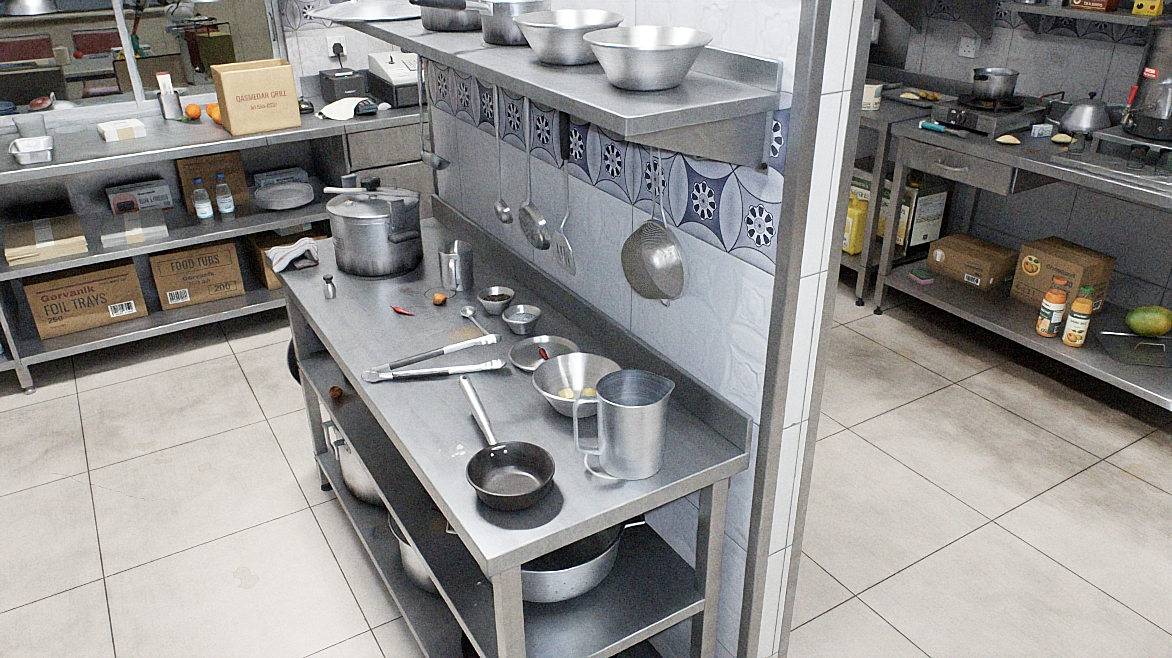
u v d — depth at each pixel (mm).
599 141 1794
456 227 2559
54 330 3463
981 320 3470
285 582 2468
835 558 2531
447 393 1769
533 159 2076
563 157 1797
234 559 2555
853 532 2631
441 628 2115
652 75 1285
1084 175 2937
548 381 1735
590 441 1611
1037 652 2215
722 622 1844
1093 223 3660
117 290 3537
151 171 3828
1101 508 2719
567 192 1838
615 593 1739
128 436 3137
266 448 3060
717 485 1596
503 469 1523
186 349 3725
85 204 3742
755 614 1742
